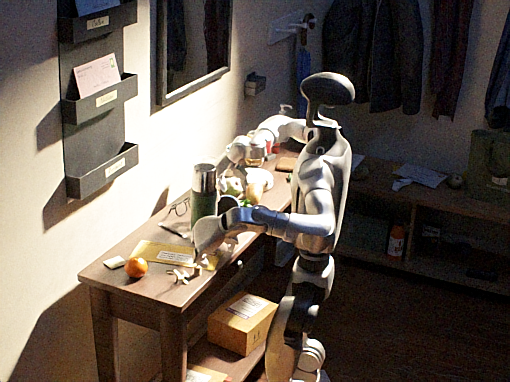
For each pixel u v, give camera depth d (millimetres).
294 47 3196
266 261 3195
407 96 3392
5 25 1542
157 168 2320
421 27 3208
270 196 2434
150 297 1860
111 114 2009
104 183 1971
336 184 1899
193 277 1957
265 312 2692
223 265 2026
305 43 3104
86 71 1844
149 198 2315
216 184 2072
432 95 3513
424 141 3619
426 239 3665
